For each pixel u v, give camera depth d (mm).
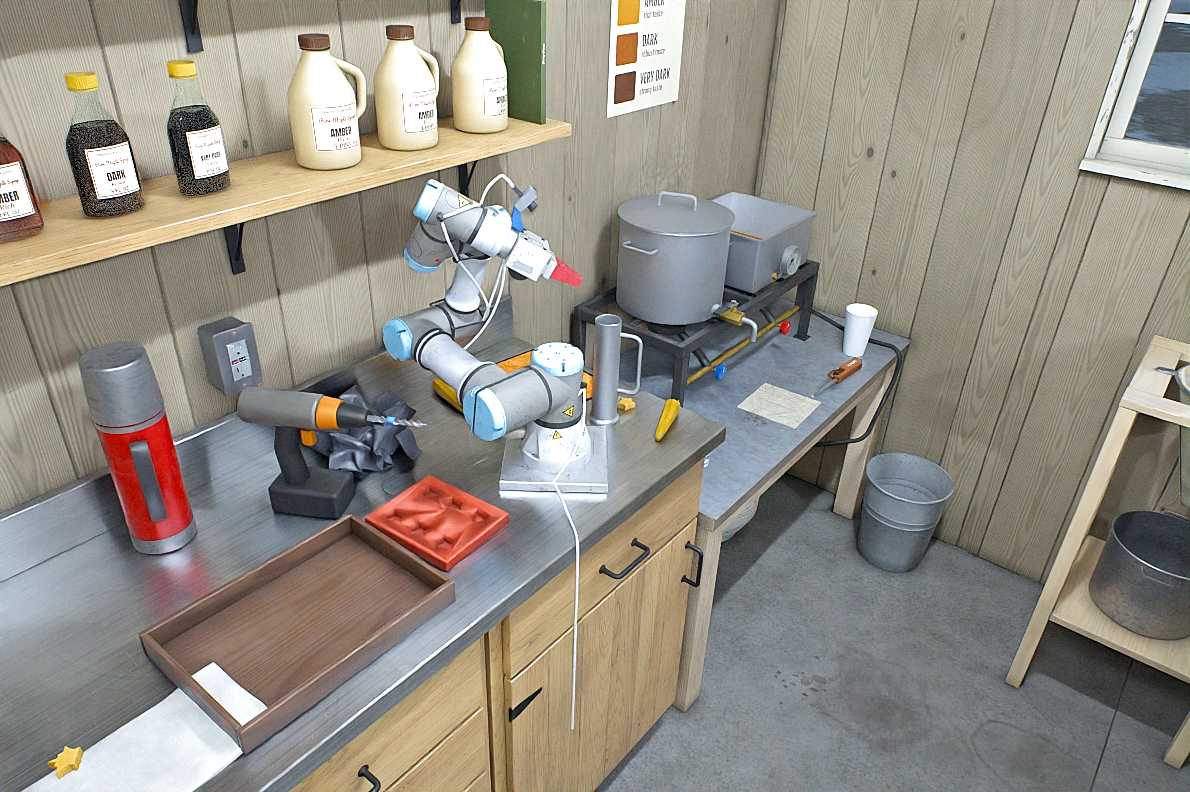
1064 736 2149
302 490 1366
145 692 1080
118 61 1138
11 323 1146
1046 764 2077
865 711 2193
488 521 1365
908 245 2483
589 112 1947
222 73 1253
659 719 2148
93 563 1277
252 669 1108
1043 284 2293
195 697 1047
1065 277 2251
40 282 1157
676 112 2226
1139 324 2184
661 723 2138
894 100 2350
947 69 2236
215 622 1176
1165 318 2142
